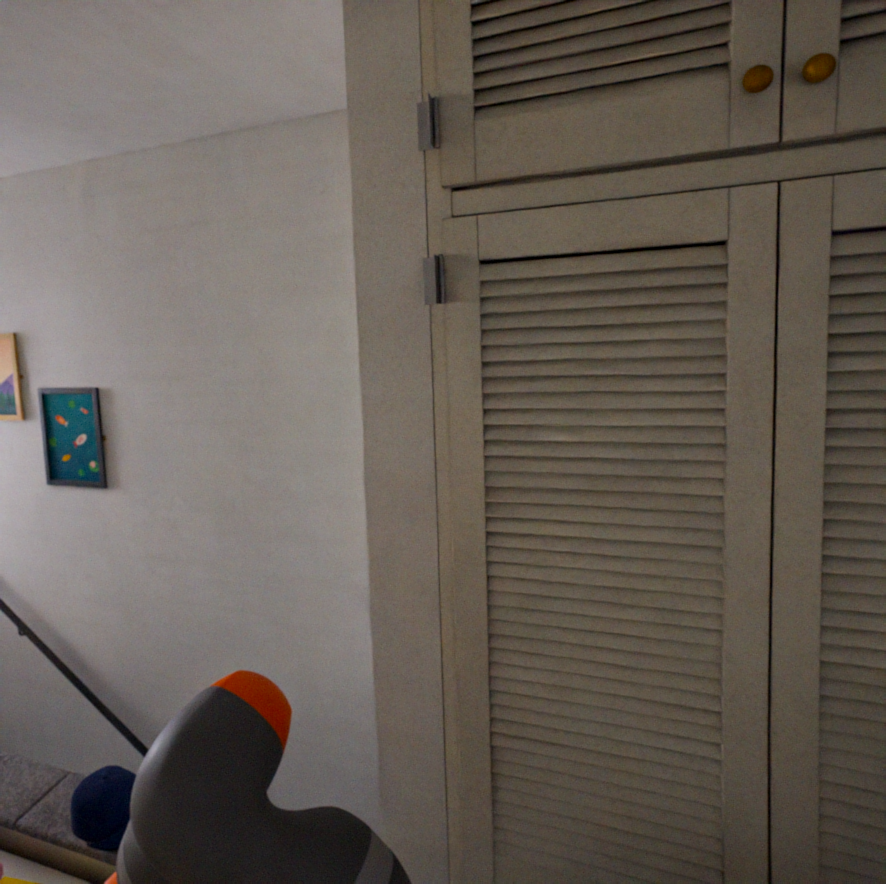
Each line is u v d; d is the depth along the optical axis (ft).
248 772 2.058
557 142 2.645
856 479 2.390
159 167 7.701
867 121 2.257
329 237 6.969
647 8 2.494
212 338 7.680
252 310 7.431
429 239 2.962
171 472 8.139
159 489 8.245
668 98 2.476
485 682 3.026
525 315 2.804
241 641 8.024
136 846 2.313
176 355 7.908
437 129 2.804
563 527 2.831
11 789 4.855
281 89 6.119
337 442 7.206
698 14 2.440
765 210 2.396
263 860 1.920
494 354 2.858
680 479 2.642
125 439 8.367
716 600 2.635
